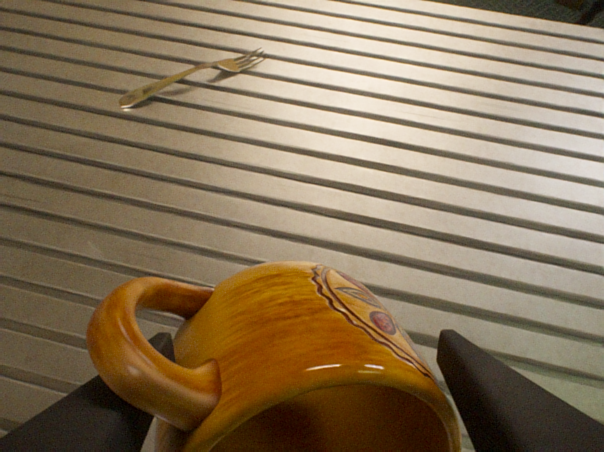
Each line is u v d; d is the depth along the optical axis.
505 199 0.391
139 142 0.418
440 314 0.335
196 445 0.086
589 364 0.318
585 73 0.483
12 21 0.505
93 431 0.075
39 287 0.351
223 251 0.360
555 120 0.442
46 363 0.310
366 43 0.498
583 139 0.430
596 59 0.499
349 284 0.129
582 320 0.335
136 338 0.082
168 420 0.085
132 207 0.378
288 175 0.407
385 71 0.474
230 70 0.462
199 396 0.086
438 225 0.376
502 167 0.420
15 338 0.318
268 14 0.522
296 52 0.487
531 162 0.413
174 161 0.405
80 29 0.500
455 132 0.437
